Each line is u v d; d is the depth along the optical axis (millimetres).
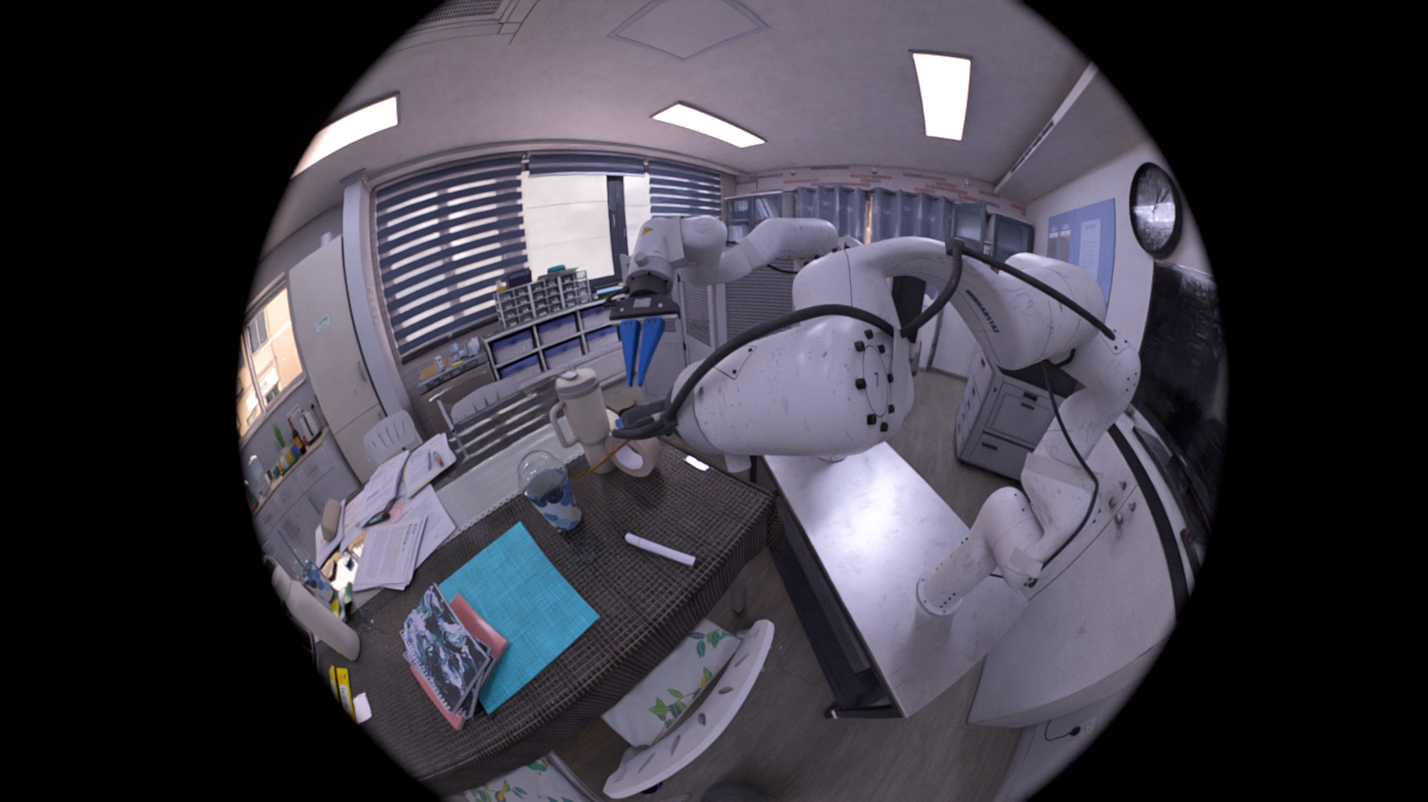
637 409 230
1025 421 1101
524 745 119
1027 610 454
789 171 3012
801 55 677
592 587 383
